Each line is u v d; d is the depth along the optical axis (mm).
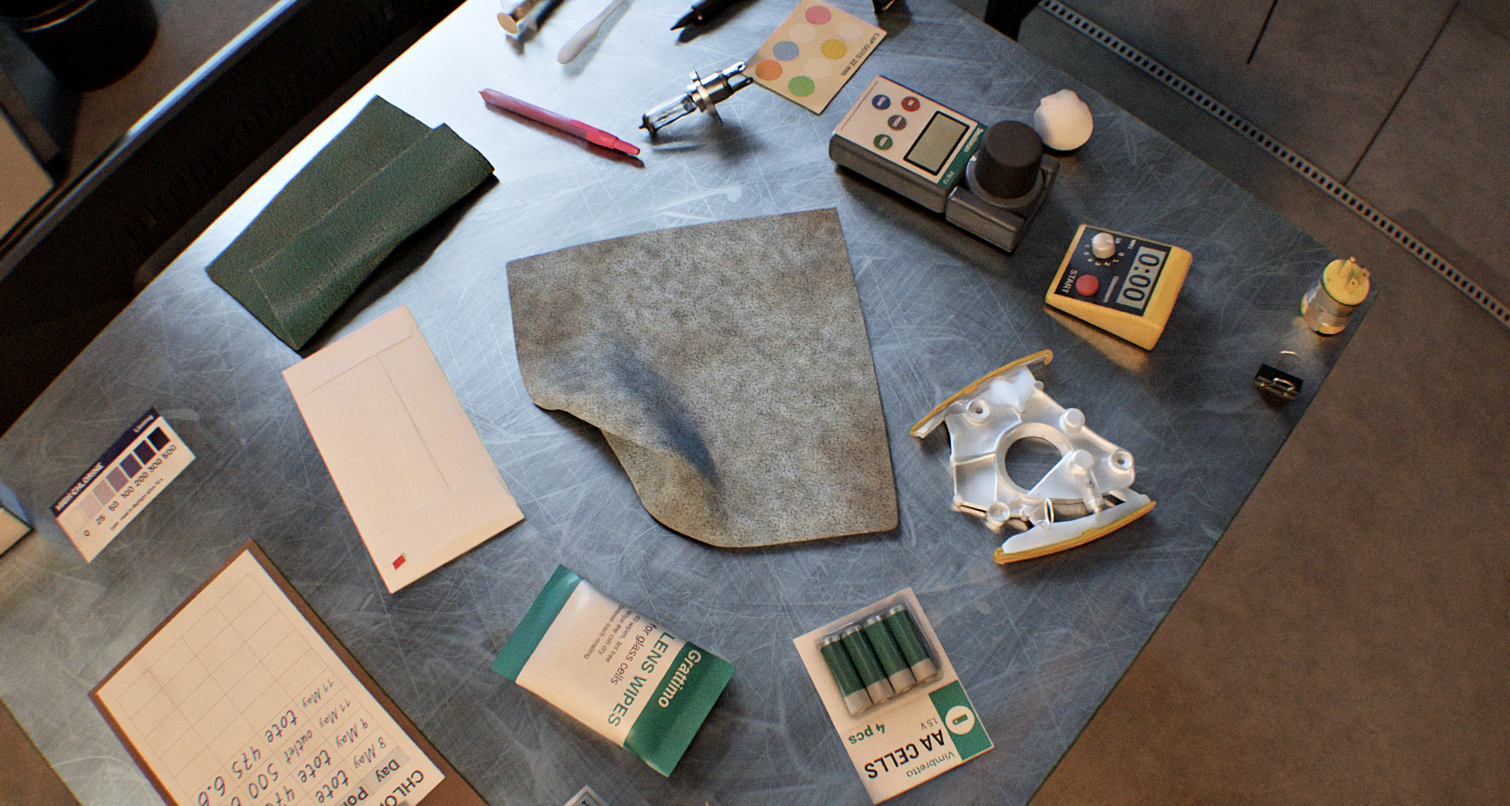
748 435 843
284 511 829
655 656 757
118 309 1327
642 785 755
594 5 1005
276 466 842
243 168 1363
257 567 808
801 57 978
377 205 916
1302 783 1512
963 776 755
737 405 852
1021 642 789
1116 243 884
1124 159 938
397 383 861
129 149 1202
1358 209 1895
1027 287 893
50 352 1270
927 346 874
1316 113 1945
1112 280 868
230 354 878
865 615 796
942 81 969
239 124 1313
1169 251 867
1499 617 1593
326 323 887
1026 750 761
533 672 756
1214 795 1511
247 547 815
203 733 761
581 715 748
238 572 806
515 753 763
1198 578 1629
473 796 749
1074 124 910
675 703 756
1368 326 1782
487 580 809
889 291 892
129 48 1965
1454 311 1793
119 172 1204
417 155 933
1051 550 805
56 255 1196
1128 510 811
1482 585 1613
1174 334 877
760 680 781
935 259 902
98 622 795
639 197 926
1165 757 1533
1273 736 1539
